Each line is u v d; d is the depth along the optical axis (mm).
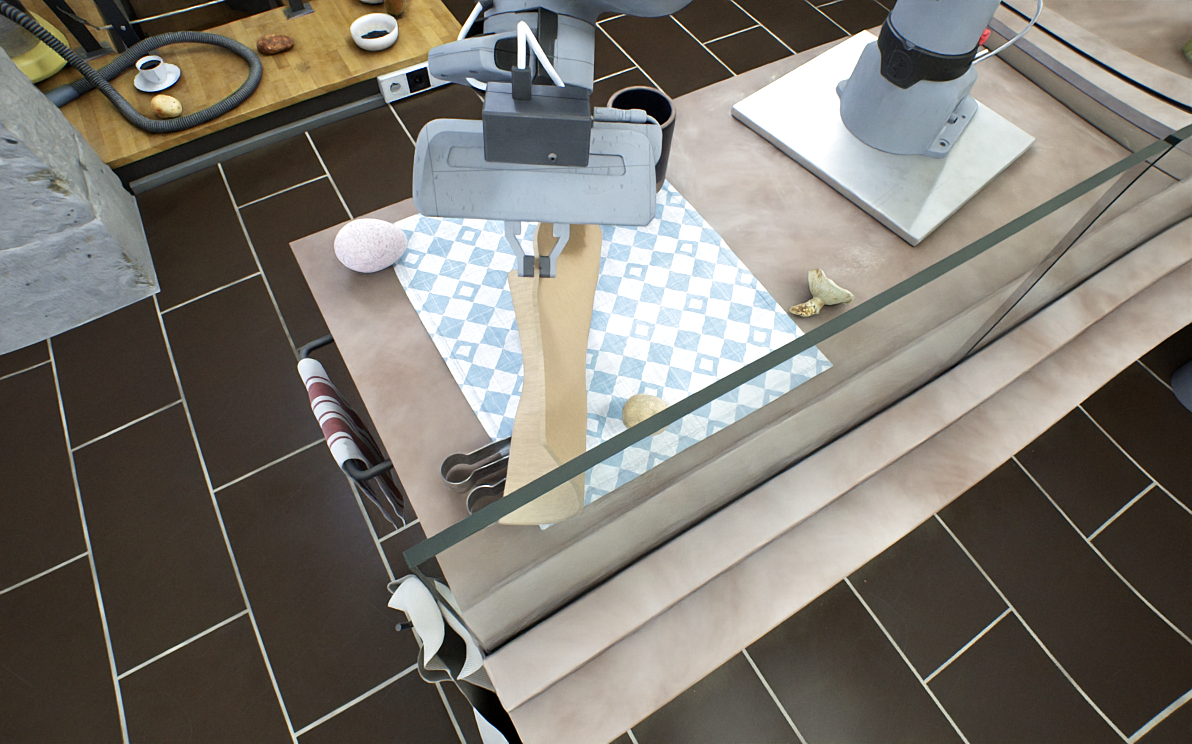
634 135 507
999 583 1479
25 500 1483
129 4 3323
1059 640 1416
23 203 1432
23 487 1499
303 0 2290
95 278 1659
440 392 661
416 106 2235
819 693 1350
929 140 833
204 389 1652
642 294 733
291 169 2060
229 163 2066
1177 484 1624
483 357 680
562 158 396
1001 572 1493
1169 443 1684
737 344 704
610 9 484
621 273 746
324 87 2066
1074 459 1649
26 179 1400
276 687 1314
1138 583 1489
